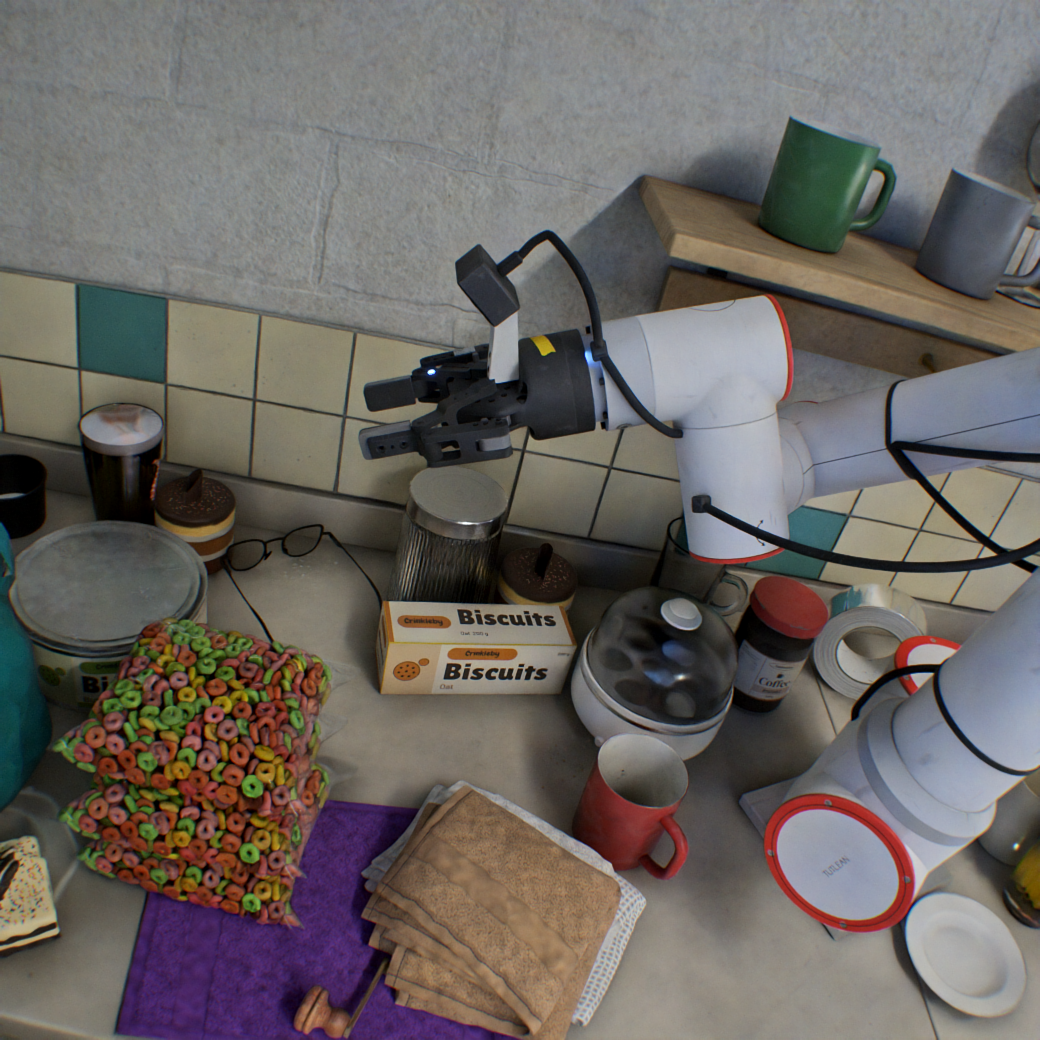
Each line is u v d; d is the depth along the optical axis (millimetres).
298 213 832
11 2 700
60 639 717
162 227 834
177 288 871
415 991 604
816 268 673
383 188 821
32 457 937
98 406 937
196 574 825
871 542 1059
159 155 793
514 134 795
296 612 927
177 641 628
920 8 725
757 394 624
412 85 767
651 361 610
